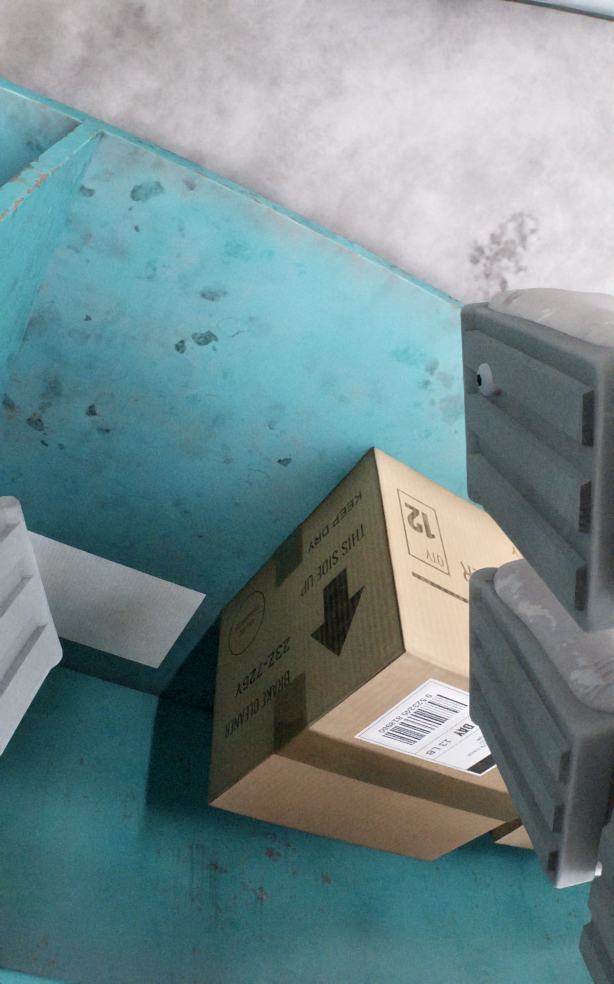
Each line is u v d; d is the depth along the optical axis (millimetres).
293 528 792
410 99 651
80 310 615
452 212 730
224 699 751
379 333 642
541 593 62
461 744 614
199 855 853
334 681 586
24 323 592
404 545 628
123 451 717
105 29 593
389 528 632
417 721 585
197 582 843
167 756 934
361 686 554
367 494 686
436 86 643
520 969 945
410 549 629
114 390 670
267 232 577
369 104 654
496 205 725
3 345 525
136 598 858
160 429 702
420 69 632
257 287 609
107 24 590
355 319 633
